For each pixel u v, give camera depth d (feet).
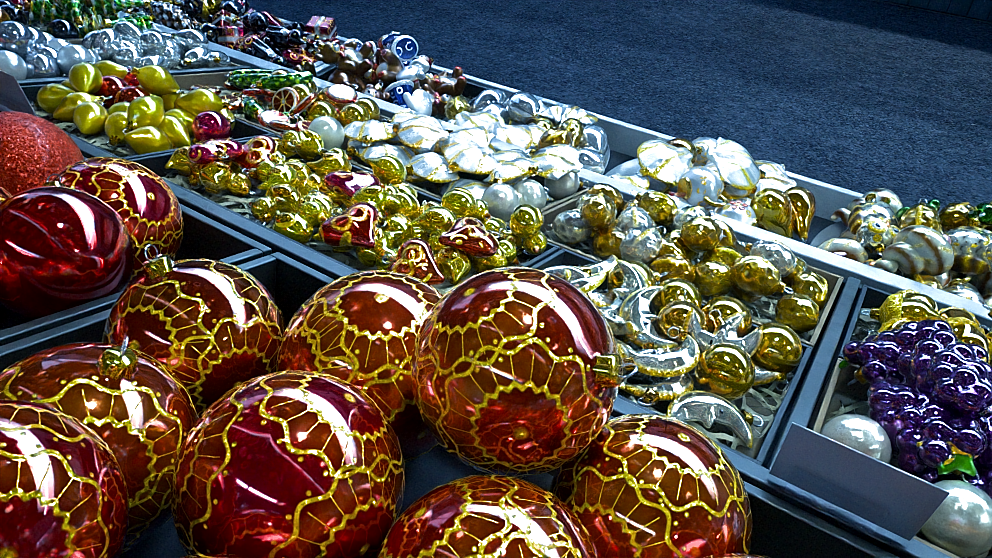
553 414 0.677
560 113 2.553
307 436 0.640
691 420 1.029
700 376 1.085
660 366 1.063
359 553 0.661
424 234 1.386
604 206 1.476
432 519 0.623
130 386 0.702
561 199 1.726
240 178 1.478
